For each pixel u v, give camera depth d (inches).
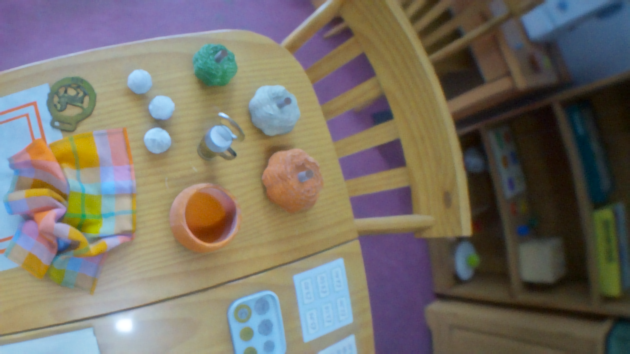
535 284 27.60
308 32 18.32
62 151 16.84
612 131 15.86
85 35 49.53
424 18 28.89
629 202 14.88
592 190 17.03
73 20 49.87
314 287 16.47
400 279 45.32
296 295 16.45
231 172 17.18
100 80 17.74
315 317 16.24
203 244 14.26
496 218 36.28
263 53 18.02
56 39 49.46
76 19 49.89
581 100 18.94
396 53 13.42
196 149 17.31
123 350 16.19
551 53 19.63
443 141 11.98
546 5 16.21
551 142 24.48
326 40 49.97
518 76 19.38
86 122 17.47
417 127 13.56
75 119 17.33
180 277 16.59
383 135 16.22
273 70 17.90
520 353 24.97
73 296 16.49
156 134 16.36
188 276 16.59
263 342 16.08
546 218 26.89
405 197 46.87
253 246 16.75
